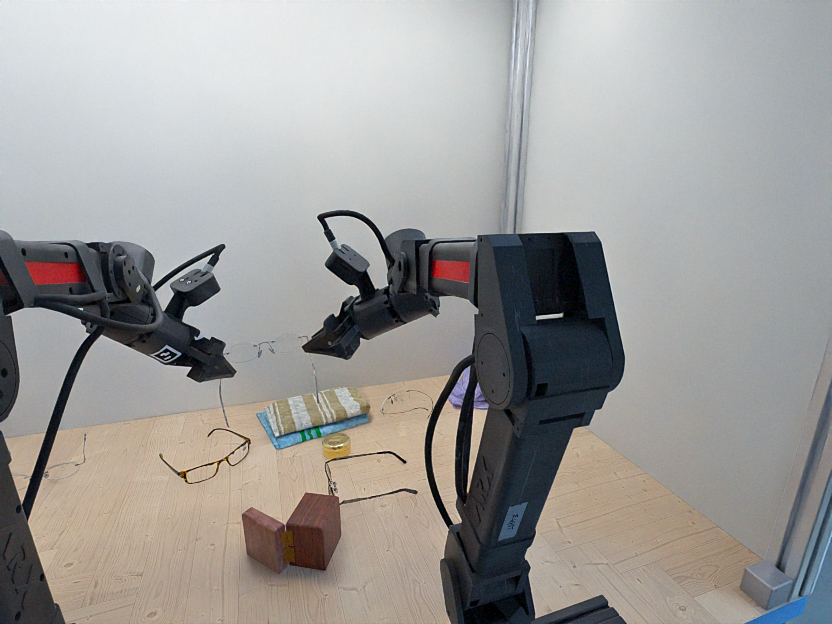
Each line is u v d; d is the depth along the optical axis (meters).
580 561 0.641
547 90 1.006
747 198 0.620
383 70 0.977
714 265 0.675
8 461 0.291
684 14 0.683
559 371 0.285
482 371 0.319
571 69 0.927
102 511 0.727
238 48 0.877
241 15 0.864
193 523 0.704
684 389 0.743
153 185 0.893
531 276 0.317
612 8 0.812
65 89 0.807
